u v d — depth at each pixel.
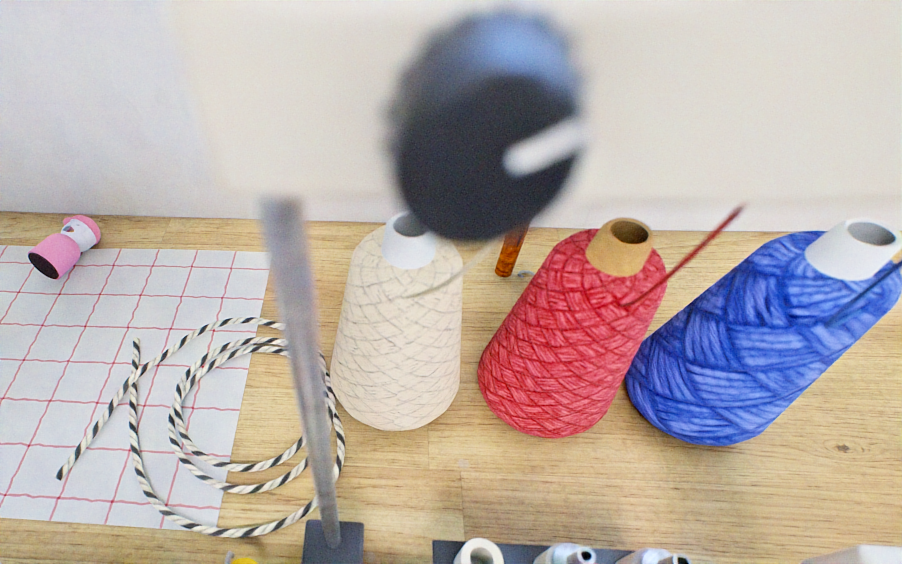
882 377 0.428
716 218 0.526
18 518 0.366
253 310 0.478
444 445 0.396
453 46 0.057
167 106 0.456
